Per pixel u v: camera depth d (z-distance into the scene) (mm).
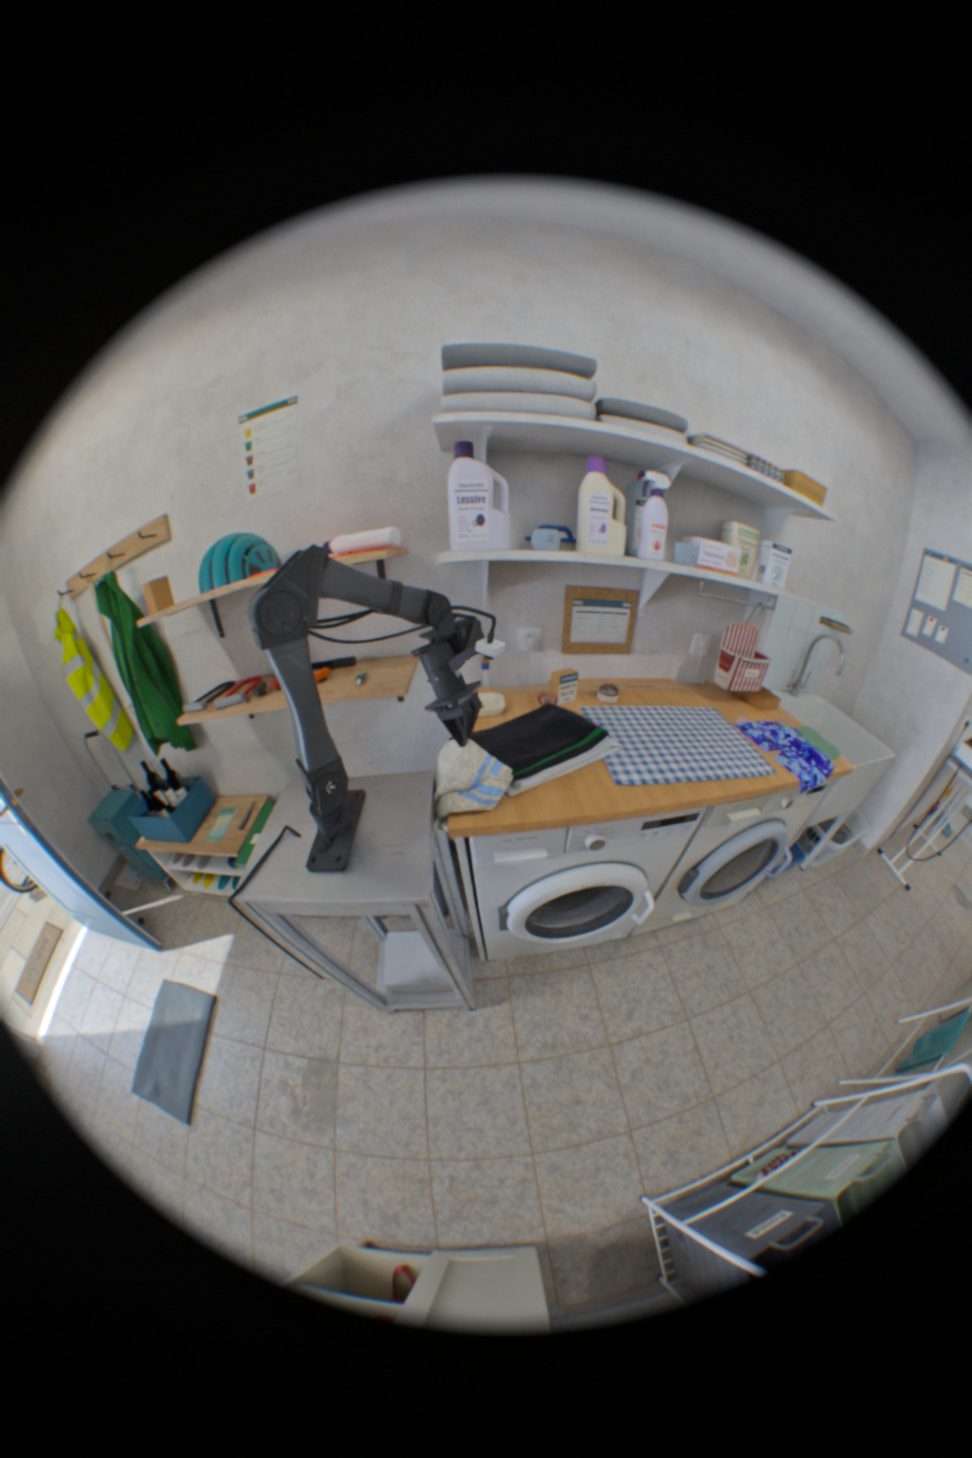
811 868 1355
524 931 892
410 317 373
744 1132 479
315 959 559
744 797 658
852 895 1149
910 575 803
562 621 1005
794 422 540
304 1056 750
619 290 324
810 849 1365
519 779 654
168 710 823
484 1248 269
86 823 955
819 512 575
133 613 624
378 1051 822
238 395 392
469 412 450
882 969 763
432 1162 520
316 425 534
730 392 521
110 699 763
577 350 481
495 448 655
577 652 1067
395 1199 389
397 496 715
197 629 794
